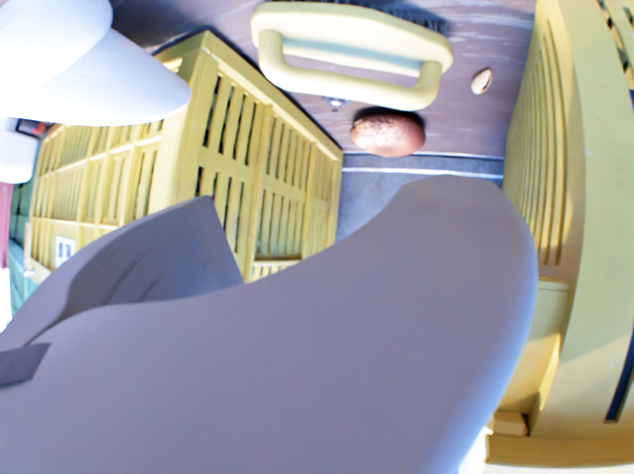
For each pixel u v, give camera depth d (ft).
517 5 0.419
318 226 1.574
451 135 1.291
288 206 1.235
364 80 0.561
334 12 0.486
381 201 1.730
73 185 0.968
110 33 0.393
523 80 0.673
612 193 0.226
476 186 0.198
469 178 0.229
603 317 0.218
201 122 0.691
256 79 0.870
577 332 0.231
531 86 0.562
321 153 1.508
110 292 0.184
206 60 0.660
